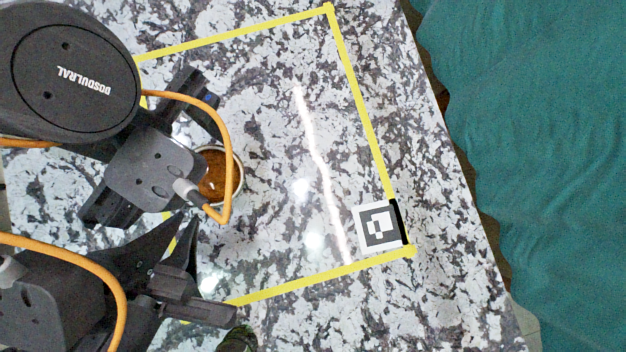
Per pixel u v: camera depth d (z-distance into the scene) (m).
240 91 0.514
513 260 0.453
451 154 0.498
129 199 0.163
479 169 0.481
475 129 0.431
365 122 0.506
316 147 0.500
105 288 0.209
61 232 0.480
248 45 0.527
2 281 0.119
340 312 0.462
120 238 0.479
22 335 0.133
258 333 0.458
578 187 0.303
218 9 0.537
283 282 0.469
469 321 0.460
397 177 0.493
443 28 0.459
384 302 0.464
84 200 0.488
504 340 0.456
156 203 0.163
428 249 0.476
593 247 0.321
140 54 0.524
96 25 0.123
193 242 0.266
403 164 0.496
